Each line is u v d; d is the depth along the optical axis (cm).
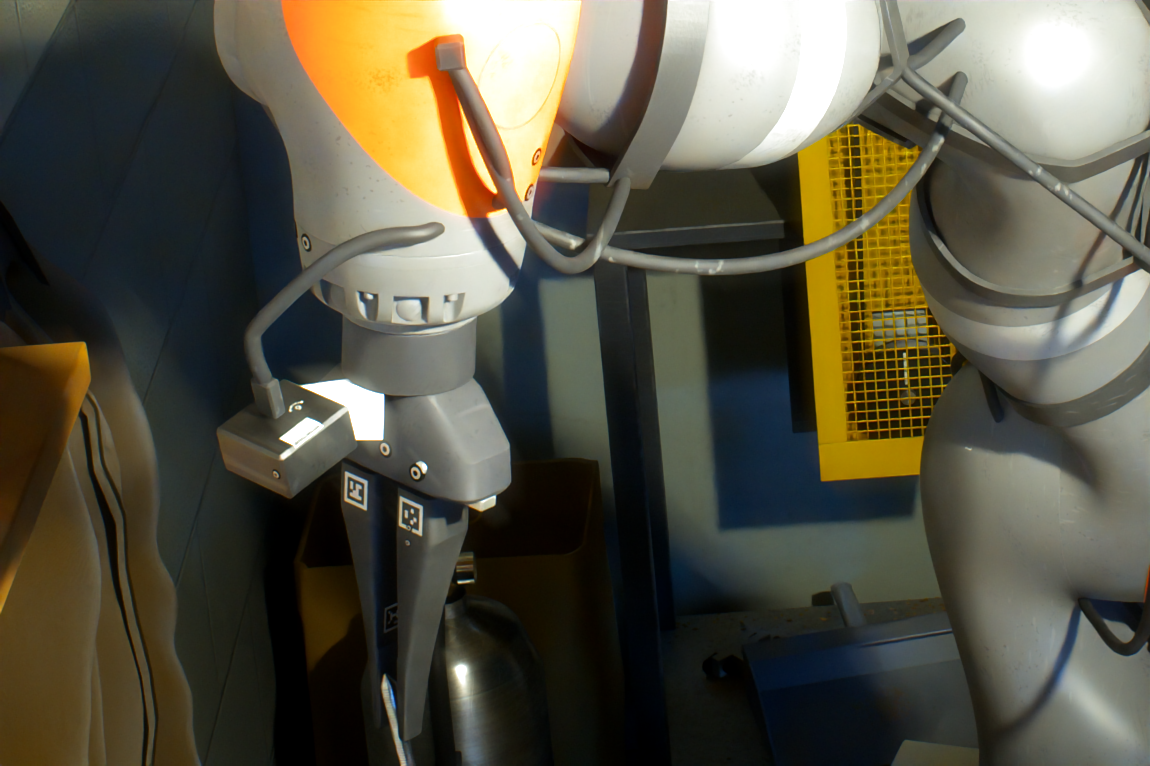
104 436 223.8
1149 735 204.7
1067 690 204.6
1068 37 166.8
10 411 177.9
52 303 223.7
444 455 146.0
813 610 378.9
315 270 140.5
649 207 326.2
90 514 223.3
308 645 348.3
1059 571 200.6
